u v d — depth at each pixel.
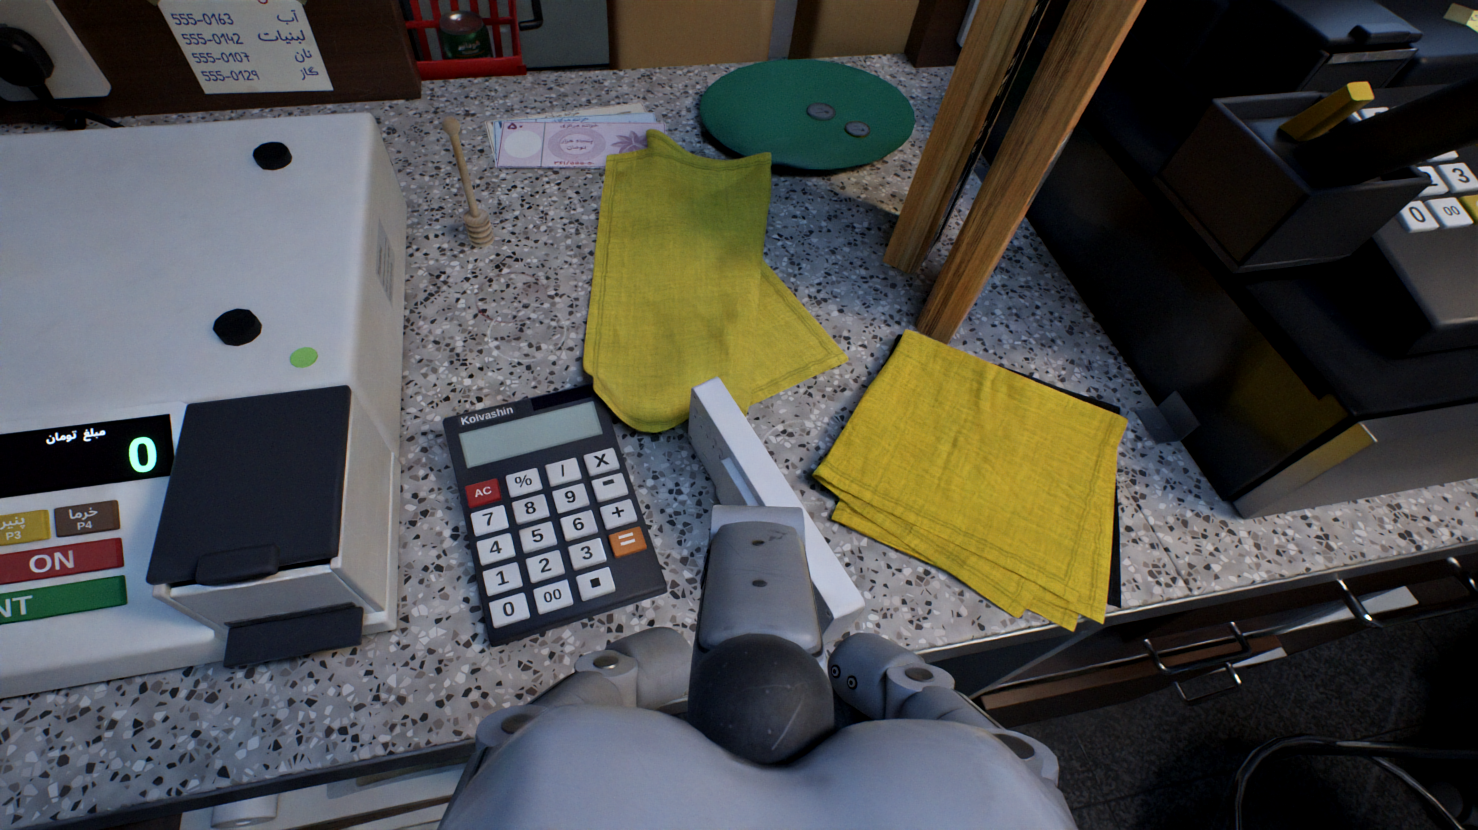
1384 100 0.448
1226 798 1.192
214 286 0.394
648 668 0.177
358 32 0.613
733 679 0.080
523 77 0.703
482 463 0.432
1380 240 0.400
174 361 0.363
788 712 0.078
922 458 0.462
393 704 0.369
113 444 0.343
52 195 0.428
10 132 0.614
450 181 0.608
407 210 0.584
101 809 0.337
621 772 0.068
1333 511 0.467
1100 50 0.343
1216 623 0.582
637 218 0.585
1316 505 0.459
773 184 0.629
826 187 0.631
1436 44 0.452
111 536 0.340
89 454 0.341
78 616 0.335
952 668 0.843
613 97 0.692
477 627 0.394
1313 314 0.421
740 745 0.078
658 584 0.401
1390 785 1.218
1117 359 0.533
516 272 0.551
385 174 0.503
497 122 0.656
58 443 0.340
